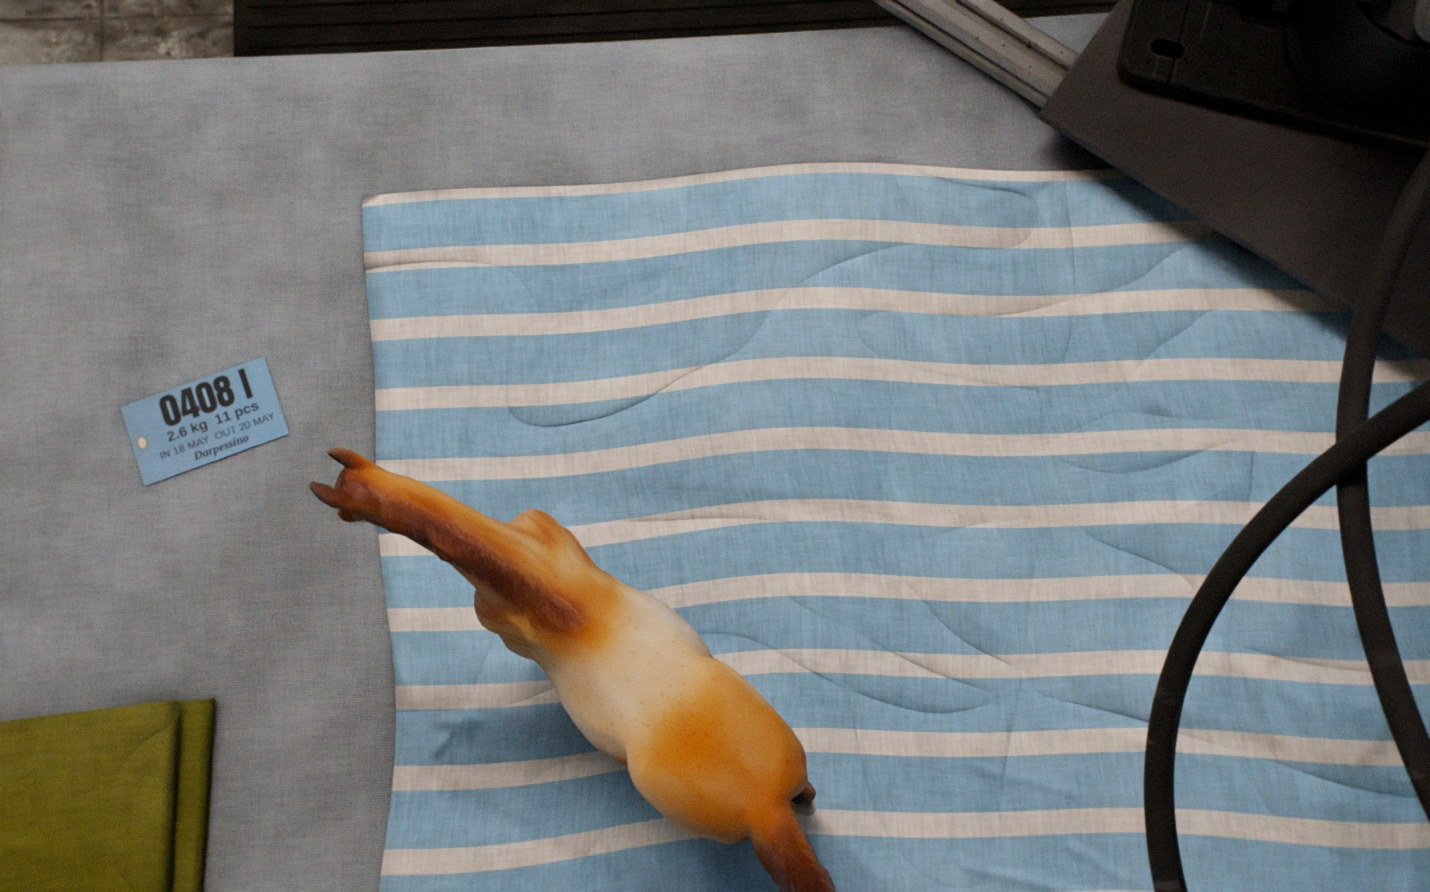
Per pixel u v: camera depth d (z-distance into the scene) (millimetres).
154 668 641
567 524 653
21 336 673
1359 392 326
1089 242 682
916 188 688
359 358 671
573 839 624
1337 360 670
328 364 671
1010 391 667
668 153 694
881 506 655
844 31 710
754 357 671
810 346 672
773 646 642
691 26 1645
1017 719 635
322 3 1651
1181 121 668
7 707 637
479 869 621
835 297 677
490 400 666
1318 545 652
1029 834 625
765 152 694
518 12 1649
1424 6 529
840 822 625
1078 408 665
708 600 646
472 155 693
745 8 1653
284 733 634
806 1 1653
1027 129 696
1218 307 676
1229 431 663
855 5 1654
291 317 676
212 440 662
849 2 1655
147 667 641
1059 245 682
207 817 625
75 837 616
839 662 640
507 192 688
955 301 676
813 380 668
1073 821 626
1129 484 658
